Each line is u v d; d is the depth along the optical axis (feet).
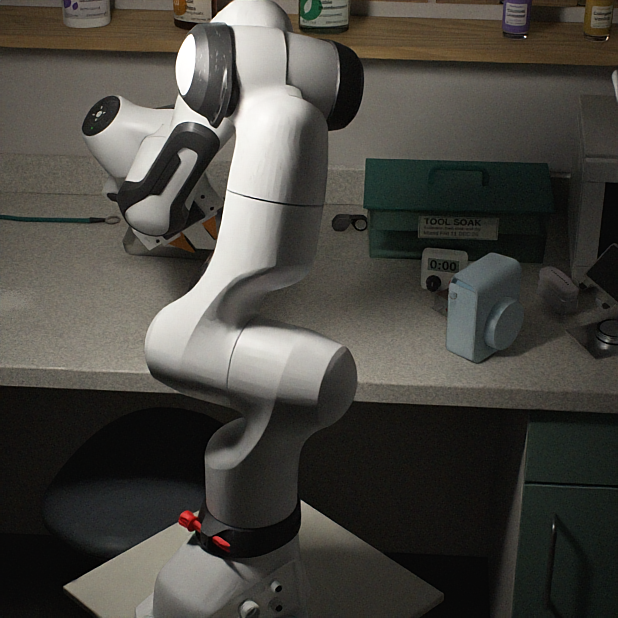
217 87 5.708
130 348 7.818
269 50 5.774
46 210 9.088
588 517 7.960
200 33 5.758
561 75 8.723
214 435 6.113
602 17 8.196
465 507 10.282
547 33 8.397
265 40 5.792
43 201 9.185
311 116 5.627
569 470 7.821
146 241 7.648
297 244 5.672
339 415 5.758
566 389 7.520
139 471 8.654
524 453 7.866
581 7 8.517
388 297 8.254
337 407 5.708
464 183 8.620
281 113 5.594
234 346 5.754
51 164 9.166
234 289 5.712
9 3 8.748
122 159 7.157
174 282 8.381
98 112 7.124
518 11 8.213
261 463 5.907
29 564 10.780
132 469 8.677
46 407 10.125
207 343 5.775
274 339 5.733
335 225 8.857
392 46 8.232
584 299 8.243
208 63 5.703
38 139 9.160
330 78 5.857
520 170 8.761
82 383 7.698
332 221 8.904
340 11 8.291
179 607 6.113
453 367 7.680
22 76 8.966
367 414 9.968
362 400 7.626
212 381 5.790
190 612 6.084
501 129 8.913
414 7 8.587
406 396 7.596
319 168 5.663
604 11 8.181
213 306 5.744
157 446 8.802
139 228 7.007
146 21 8.530
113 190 7.529
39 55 8.893
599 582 8.167
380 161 8.854
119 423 9.004
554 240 8.797
